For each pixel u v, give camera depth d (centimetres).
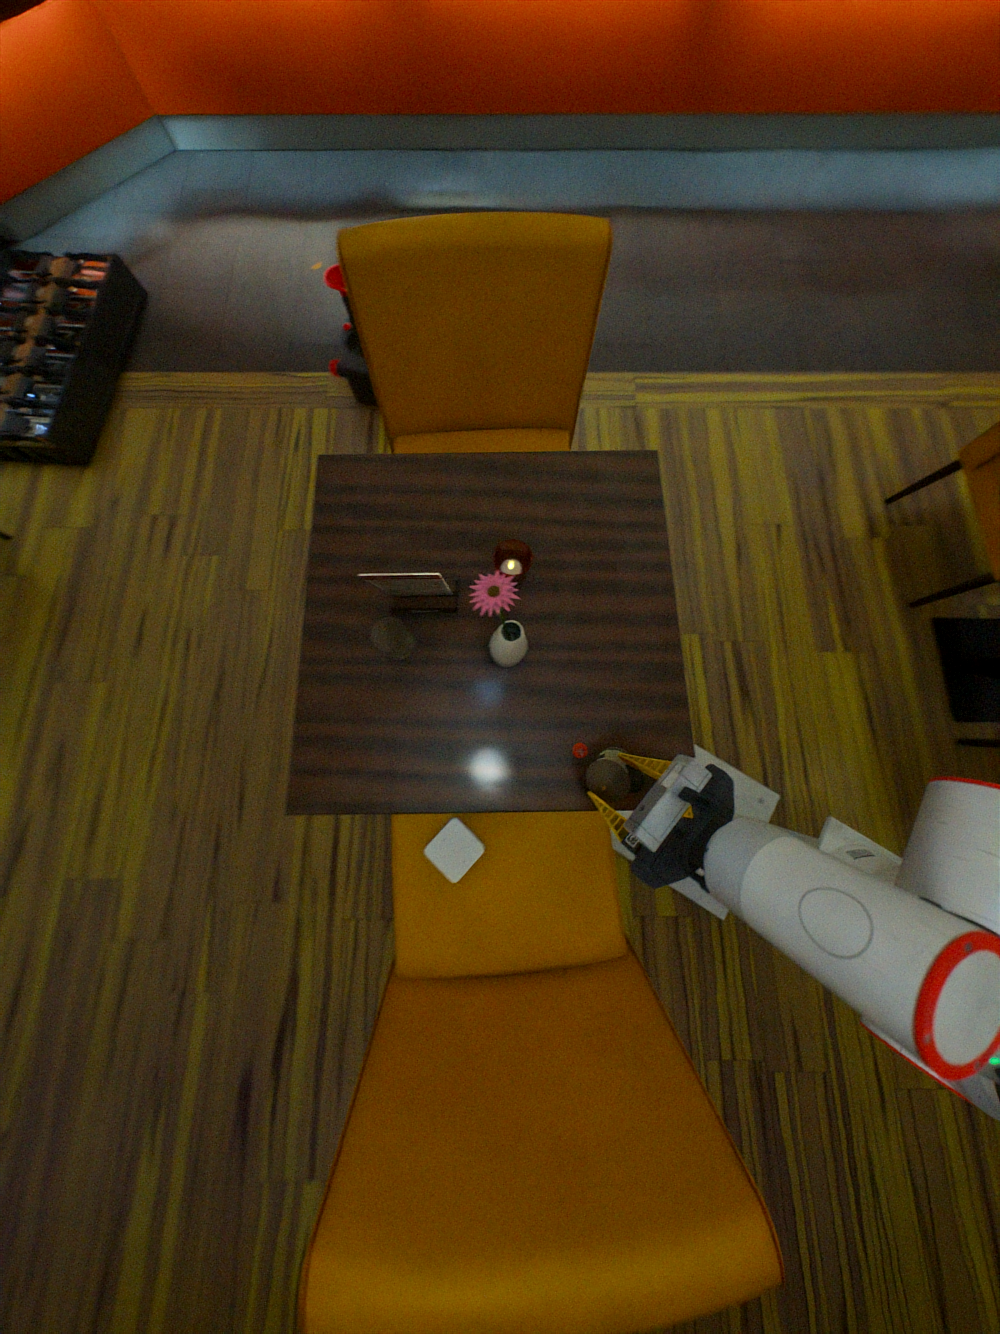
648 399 168.7
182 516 157.5
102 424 166.0
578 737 65.8
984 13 162.0
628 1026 68.9
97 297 161.6
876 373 171.2
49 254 168.7
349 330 155.7
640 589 71.3
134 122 186.5
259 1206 111.2
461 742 65.7
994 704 139.5
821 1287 107.2
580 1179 50.3
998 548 121.6
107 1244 109.6
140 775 136.3
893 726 139.1
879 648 145.1
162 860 130.5
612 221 190.6
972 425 165.5
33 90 163.9
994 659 141.8
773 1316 106.0
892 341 174.9
